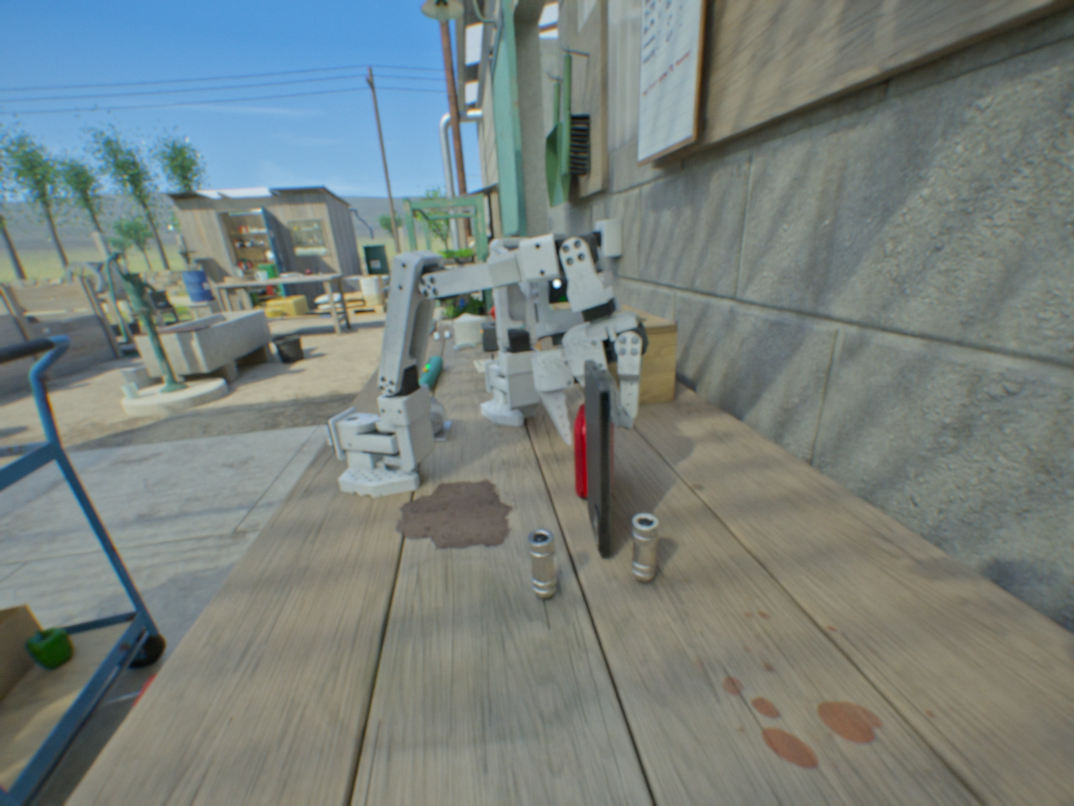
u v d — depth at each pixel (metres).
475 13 3.961
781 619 0.303
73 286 5.396
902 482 0.420
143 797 0.225
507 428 0.645
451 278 0.381
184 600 1.541
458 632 0.310
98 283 6.144
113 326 6.740
